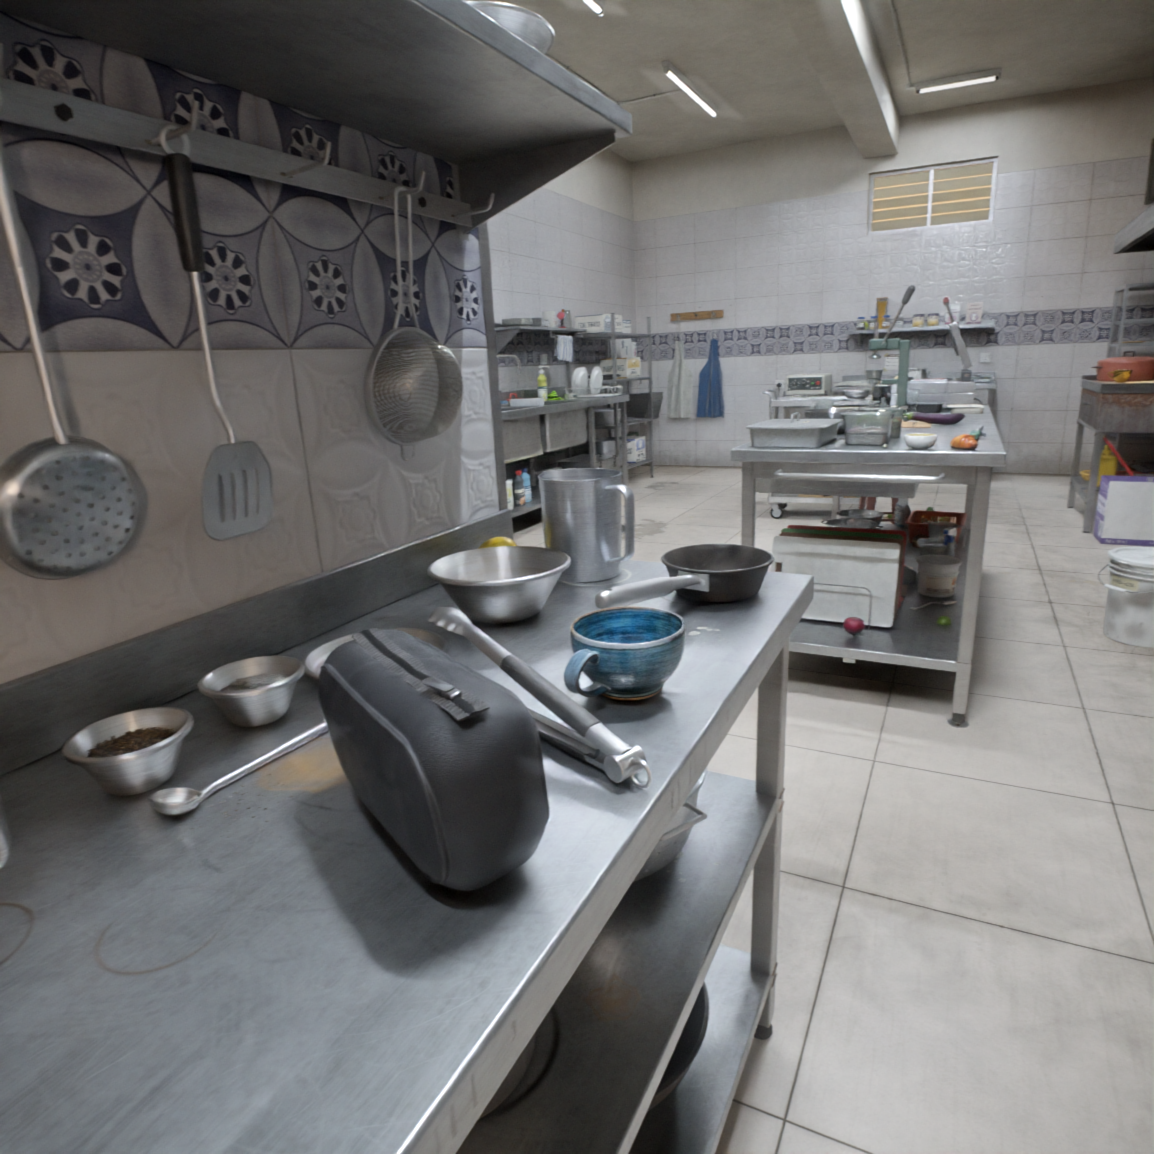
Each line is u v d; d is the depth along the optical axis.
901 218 9.404
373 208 0.976
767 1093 1.186
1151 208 4.482
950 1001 1.337
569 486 1.053
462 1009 0.368
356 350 0.973
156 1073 0.338
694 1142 0.970
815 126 6.877
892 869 1.698
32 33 0.604
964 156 6.511
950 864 1.703
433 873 0.430
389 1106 0.319
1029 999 1.329
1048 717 2.357
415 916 0.434
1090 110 6.017
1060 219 6.315
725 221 7.597
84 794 0.581
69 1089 0.330
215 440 0.799
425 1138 0.310
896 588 2.630
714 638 0.851
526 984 0.384
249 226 0.812
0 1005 0.378
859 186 6.956
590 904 0.447
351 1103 0.321
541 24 0.876
